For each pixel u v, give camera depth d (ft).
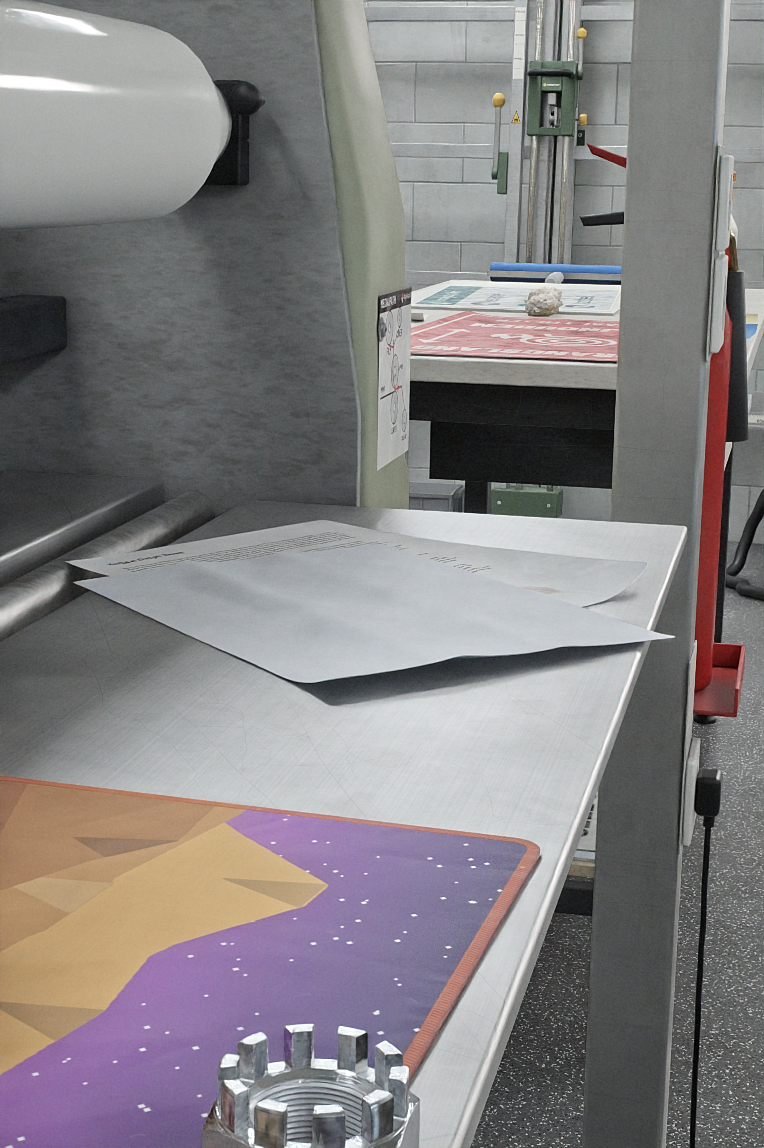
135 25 3.606
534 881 2.074
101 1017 1.713
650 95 5.301
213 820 2.229
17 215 3.048
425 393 7.872
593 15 17.618
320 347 4.360
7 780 2.359
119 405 4.509
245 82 4.233
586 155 17.819
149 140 3.389
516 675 2.908
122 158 3.289
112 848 2.133
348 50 4.360
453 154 18.113
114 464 4.544
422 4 18.371
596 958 5.900
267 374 4.404
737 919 9.366
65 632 3.125
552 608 3.334
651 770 5.726
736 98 17.866
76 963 1.827
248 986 1.783
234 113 4.206
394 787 2.378
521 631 3.153
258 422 4.435
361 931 1.914
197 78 3.677
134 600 3.350
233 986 1.782
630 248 5.405
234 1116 1.359
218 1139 1.371
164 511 4.190
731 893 9.700
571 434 10.693
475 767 2.462
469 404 7.838
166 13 4.277
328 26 4.236
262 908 1.969
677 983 8.621
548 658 3.011
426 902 1.992
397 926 1.928
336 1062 1.473
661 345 5.444
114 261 4.434
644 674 5.666
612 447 10.653
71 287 4.473
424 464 19.365
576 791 2.374
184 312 4.420
